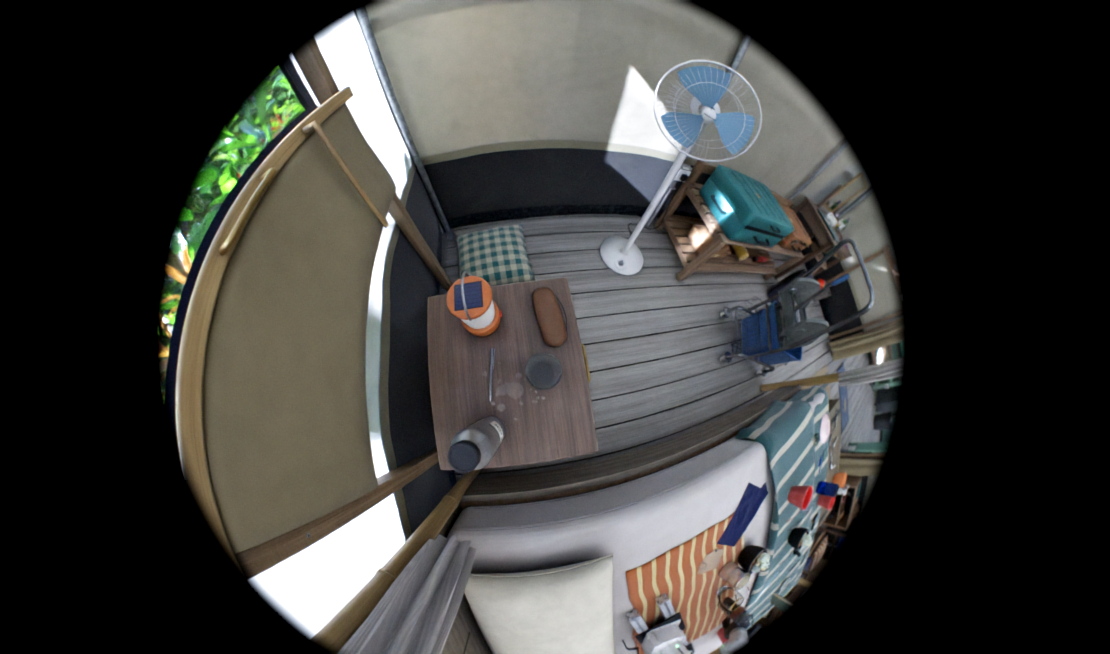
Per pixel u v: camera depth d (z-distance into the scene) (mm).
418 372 762
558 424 507
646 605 337
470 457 269
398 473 432
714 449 631
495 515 545
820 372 1074
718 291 1236
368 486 278
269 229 144
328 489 195
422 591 173
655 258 1277
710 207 838
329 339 273
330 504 186
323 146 197
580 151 842
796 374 1082
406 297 746
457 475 958
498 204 1162
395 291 668
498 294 586
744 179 661
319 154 196
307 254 224
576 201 1193
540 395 524
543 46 339
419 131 610
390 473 426
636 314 1176
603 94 535
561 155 864
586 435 501
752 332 938
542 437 499
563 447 493
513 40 311
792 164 545
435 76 396
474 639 277
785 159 542
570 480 684
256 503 78
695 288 1233
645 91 490
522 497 639
